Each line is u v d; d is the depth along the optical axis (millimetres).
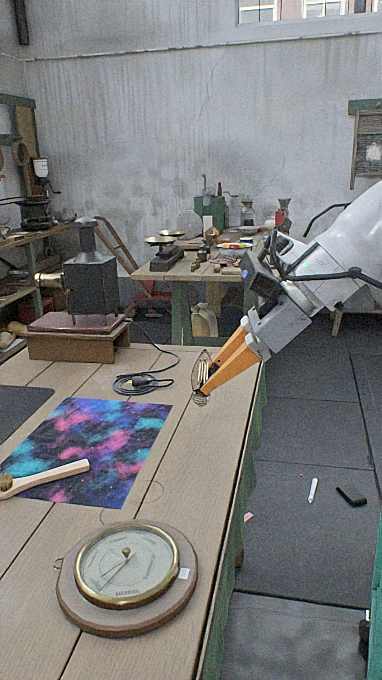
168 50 3816
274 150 3904
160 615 623
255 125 3870
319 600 1548
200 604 656
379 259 606
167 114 3977
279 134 3857
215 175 4062
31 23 3955
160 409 1164
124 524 756
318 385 2970
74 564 687
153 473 931
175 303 2812
